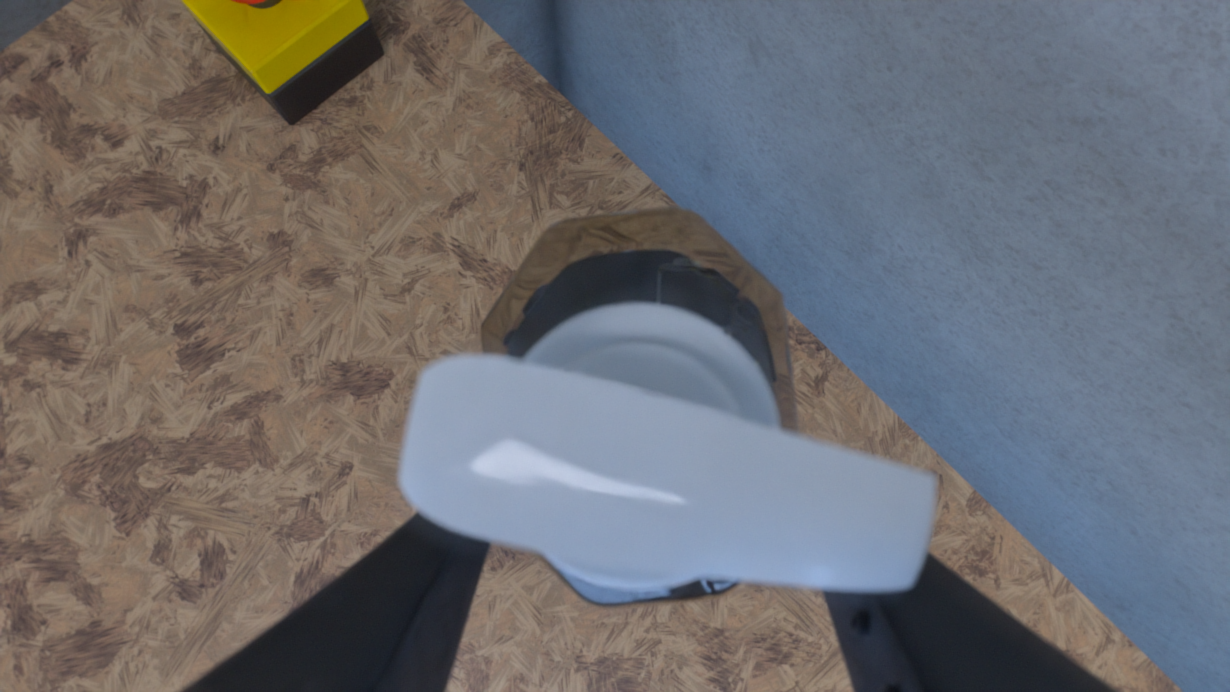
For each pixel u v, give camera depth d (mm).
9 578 350
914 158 604
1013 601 368
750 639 359
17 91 411
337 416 376
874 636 82
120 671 343
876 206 690
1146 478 659
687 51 752
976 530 376
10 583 350
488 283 396
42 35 420
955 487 381
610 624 358
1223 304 471
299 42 369
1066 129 473
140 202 398
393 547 96
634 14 779
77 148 404
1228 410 529
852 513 56
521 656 353
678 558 57
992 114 510
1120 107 433
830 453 57
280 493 366
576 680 351
